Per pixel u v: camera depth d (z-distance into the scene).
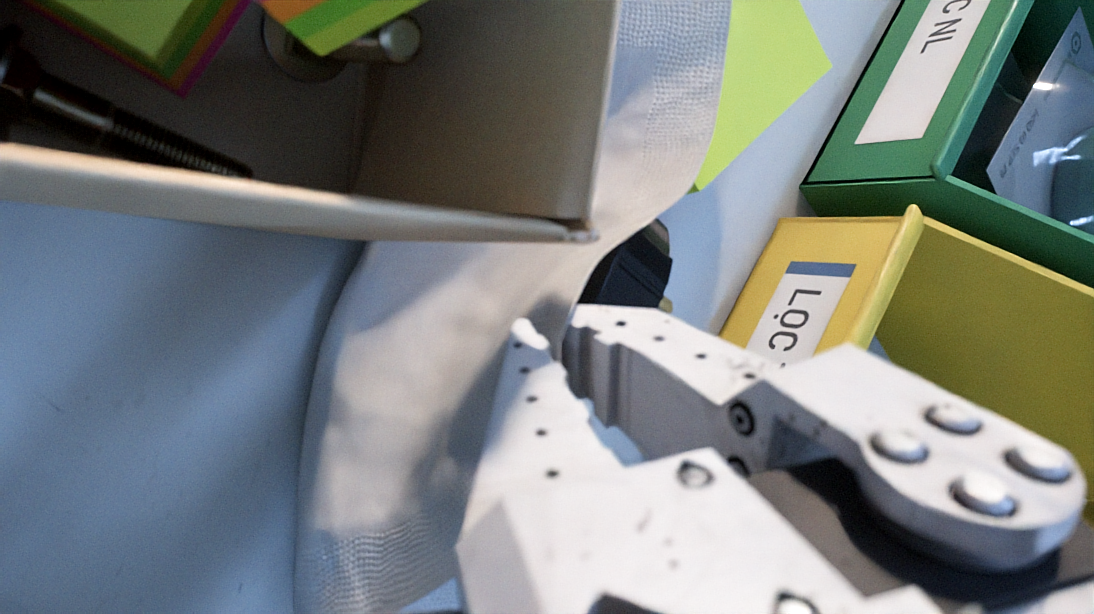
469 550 0.082
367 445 0.197
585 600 0.070
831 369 0.099
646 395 0.128
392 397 0.203
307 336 0.206
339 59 0.172
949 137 0.285
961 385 0.367
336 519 0.191
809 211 0.343
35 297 0.168
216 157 0.173
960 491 0.076
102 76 0.167
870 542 0.081
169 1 0.130
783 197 0.330
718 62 0.223
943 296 0.311
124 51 0.139
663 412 0.124
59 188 0.090
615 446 0.283
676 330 0.134
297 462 0.208
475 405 0.171
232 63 0.184
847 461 0.087
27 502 0.171
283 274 0.200
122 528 0.183
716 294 0.309
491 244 0.222
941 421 0.086
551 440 0.104
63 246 0.170
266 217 0.118
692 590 0.070
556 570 0.073
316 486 0.195
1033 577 0.076
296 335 0.204
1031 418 0.359
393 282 0.204
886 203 0.314
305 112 0.196
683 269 0.296
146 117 0.174
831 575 0.072
